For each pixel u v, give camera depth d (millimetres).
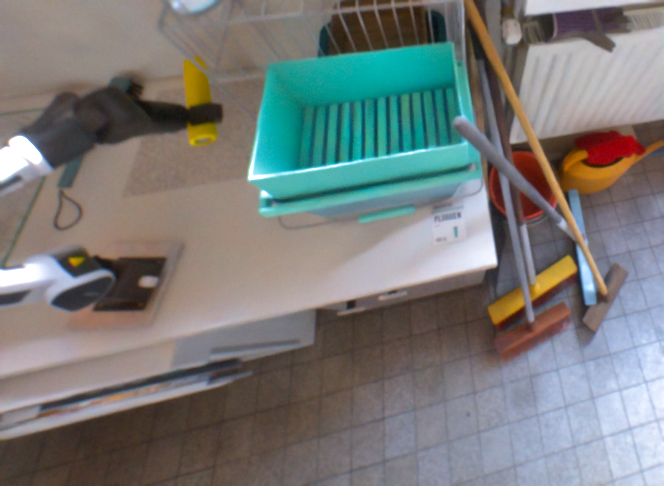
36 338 706
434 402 1359
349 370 1390
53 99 927
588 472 1290
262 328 1072
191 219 836
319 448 1273
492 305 1444
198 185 876
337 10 636
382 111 807
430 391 1375
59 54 887
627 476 1293
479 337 1474
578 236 1292
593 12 1074
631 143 1605
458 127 560
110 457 1226
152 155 904
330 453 1268
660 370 1460
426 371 1405
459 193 865
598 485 1275
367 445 1286
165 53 952
